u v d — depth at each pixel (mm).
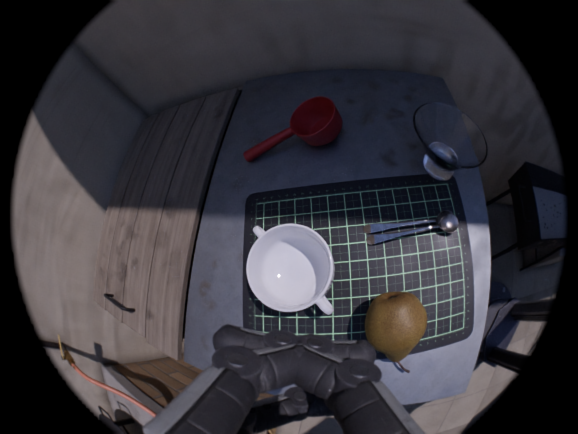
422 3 195
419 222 276
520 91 234
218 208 391
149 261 387
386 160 334
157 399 386
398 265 279
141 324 347
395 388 218
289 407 73
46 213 300
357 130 366
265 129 422
